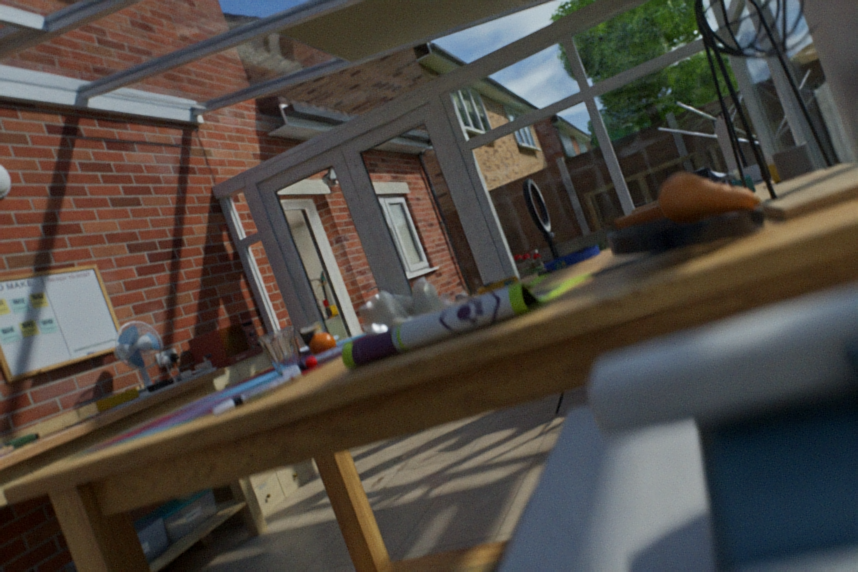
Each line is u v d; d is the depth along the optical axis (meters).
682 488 0.390
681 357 0.265
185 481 0.948
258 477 3.414
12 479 2.154
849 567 0.152
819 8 0.127
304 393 0.786
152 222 3.739
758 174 2.343
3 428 2.624
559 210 8.985
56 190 3.224
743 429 0.258
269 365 3.797
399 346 0.816
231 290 4.168
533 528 0.409
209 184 4.319
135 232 3.598
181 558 3.153
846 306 0.251
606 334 0.721
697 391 0.258
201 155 4.344
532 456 2.781
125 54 3.998
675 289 0.628
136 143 3.832
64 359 2.955
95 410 2.997
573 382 0.740
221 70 4.893
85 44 3.724
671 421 0.263
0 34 2.629
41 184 3.157
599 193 8.781
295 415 0.791
